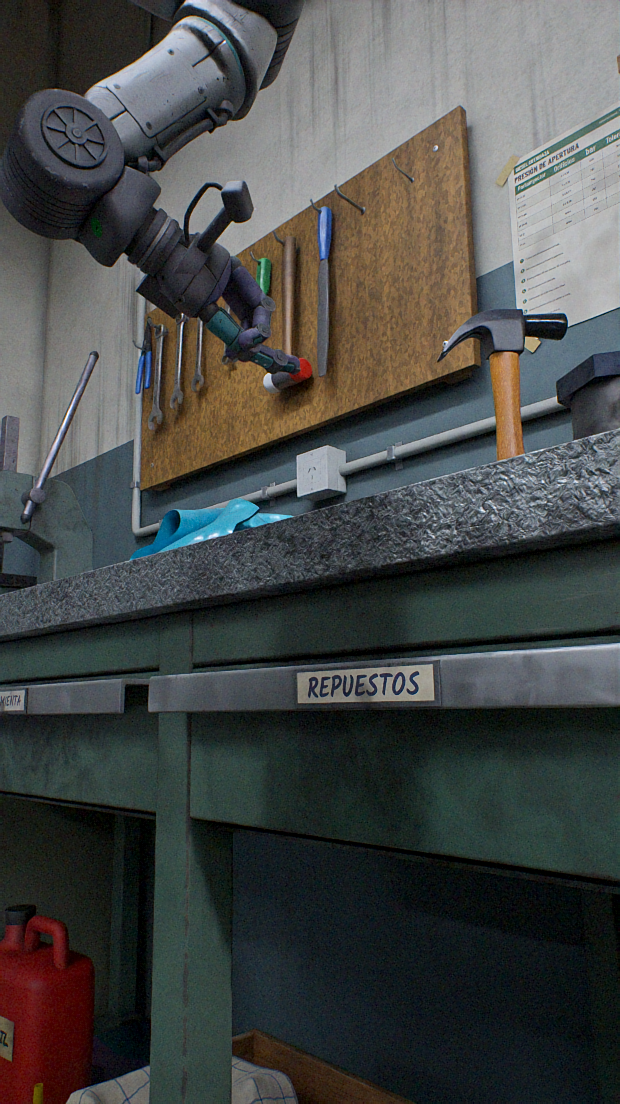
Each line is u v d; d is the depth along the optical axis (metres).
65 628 0.678
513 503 0.355
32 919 1.240
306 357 1.459
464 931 1.118
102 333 2.142
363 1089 0.930
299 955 1.340
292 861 1.379
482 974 1.090
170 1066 0.511
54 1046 1.141
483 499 0.366
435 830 0.389
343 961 1.269
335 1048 1.260
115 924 1.620
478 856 0.371
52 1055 1.137
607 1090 0.885
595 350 1.082
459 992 1.112
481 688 0.341
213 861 0.539
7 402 2.297
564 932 1.014
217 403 1.647
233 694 0.462
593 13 1.152
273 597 0.499
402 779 0.408
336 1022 1.265
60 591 0.661
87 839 1.693
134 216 0.462
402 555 0.397
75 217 0.469
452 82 1.333
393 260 1.328
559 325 0.782
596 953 0.910
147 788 0.572
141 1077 0.962
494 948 1.082
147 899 1.673
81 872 1.673
